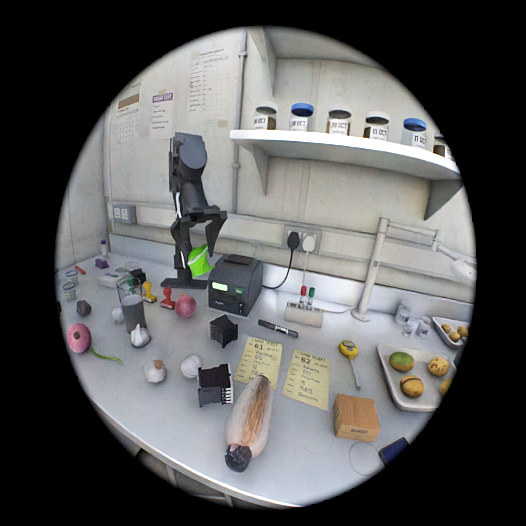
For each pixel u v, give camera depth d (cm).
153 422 31.3
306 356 51.4
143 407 33.5
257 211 81.5
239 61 65.9
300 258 82.4
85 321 51.5
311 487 24.8
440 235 51.3
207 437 30.9
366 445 30.9
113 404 32.1
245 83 68.1
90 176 91.1
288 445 31.1
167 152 84.5
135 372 40.2
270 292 83.1
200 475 25.2
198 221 45.4
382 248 69.1
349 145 44.9
